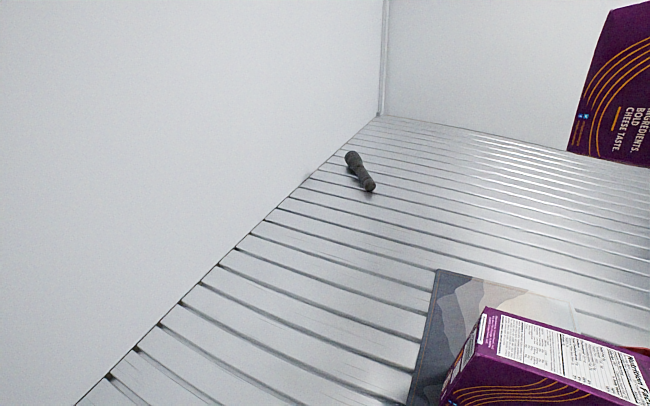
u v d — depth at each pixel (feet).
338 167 2.946
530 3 2.804
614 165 3.124
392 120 4.085
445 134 3.697
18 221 0.850
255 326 1.529
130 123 1.137
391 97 4.112
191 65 1.334
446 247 2.010
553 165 3.068
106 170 1.092
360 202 2.487
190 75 1.348
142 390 1.211
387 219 2.270
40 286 0.945
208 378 1.283
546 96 3.217
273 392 1.281
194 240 1.668
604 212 2.326
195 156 1.529
